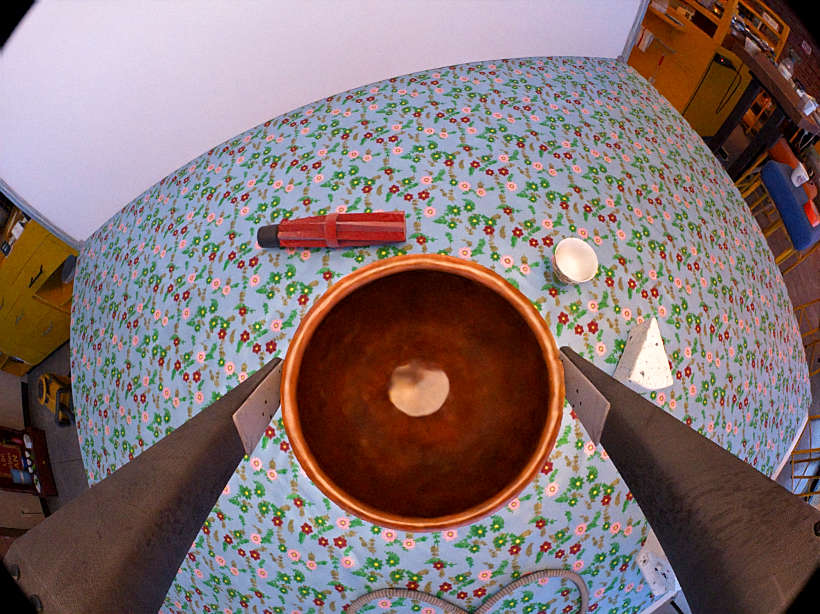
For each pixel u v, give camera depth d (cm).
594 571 34.1
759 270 47.7
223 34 39.9
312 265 52.7
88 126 36.6
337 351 11.4
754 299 45.7
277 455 43.5
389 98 65.3
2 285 53.1
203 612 32.2
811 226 46.2
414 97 65.0
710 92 94.6
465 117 62.0
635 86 67.9
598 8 53.0
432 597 34.5
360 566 37.6
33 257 59.8
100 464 41.9
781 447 33.1
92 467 41.5
